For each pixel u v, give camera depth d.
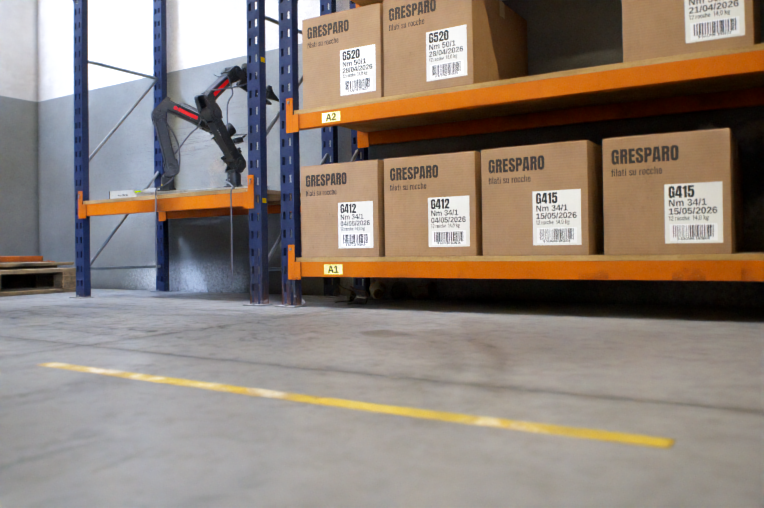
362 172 2.645
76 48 3.555
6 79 4.571
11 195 4.600
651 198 2.095
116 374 1.305
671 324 1.991
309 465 0.742
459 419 0.931
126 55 4.260
